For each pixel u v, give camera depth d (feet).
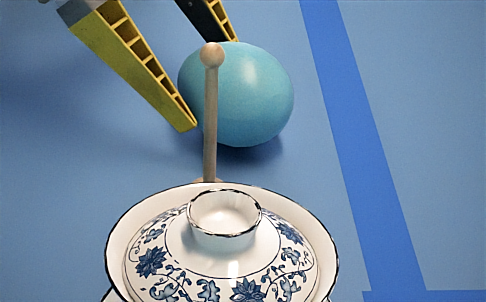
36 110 2.147
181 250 1.429
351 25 2.492
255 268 1.414
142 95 1.990
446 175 2.044
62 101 2.178
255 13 2.514
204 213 1.463
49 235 1.845
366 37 2.451
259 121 1.961
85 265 1.789
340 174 2.029
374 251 1.855
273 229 1.482
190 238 1.443
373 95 2.256
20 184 1.954
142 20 2.460
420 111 2.217
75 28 1.929
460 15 2.561
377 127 2.161
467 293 1.780
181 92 2.047
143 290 1.419
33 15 2.454
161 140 2.087
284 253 1.450
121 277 1.457
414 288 1.785
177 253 1.427
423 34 2.477
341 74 2.315
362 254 1.848
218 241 1.402
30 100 2.175
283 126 2.011
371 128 2.156
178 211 1.510
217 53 1.669
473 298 1.771
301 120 2.167
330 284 1.439
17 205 1.905
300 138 2.117
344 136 2.129
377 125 2.167
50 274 1.767
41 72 2.261
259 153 2.069
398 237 1.889
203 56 1.673
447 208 1.963
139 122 2.132
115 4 1.938
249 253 1.427
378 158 2.075
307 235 1.546
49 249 1.816
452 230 1.913
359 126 2.160
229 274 1.402
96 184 1.966
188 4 2.126
